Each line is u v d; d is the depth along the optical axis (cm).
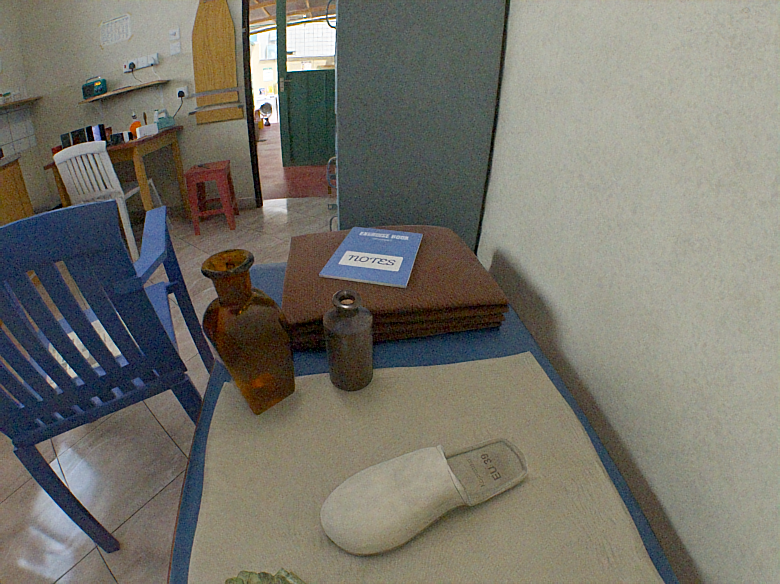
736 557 19.6
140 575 50.6
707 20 20.9
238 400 46.1
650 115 35.0
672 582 22.5
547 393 49.7
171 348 54.6
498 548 30.2
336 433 43.1
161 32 159.5
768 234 21.3
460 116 78.1
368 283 59.7
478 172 87.8
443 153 83.3
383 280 59.1
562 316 62.5
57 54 137.0
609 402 48.7
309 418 44.8
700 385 31.1
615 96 40.6
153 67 172.6
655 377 39.0
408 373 53.0
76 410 45.3
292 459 39.2
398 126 77.4
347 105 72.4
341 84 69.2
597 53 41.5
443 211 93.1
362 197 86.7
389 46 65.6
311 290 57.6
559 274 62.7
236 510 32.2
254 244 199.2
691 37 24.2
